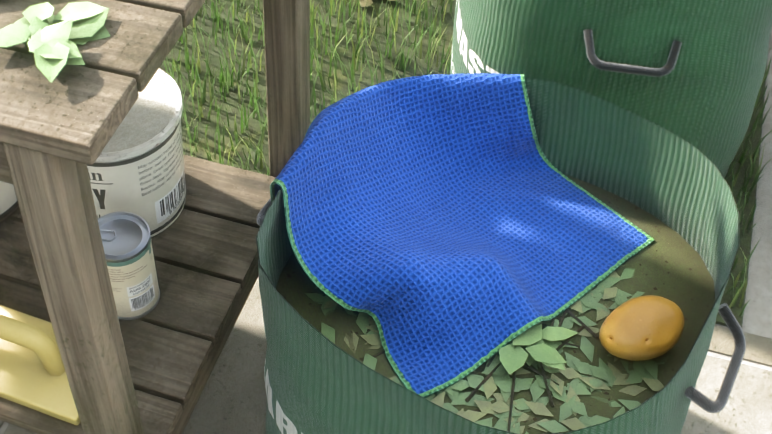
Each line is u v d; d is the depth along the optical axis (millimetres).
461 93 1334
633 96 1541
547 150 1386
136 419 1117
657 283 1276
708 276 1289
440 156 1361
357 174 1273
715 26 1460
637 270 1288
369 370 1029
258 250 1137
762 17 1483
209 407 1536
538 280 1266
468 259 1205
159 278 1393
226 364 1586
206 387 1558
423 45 2069
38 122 795
